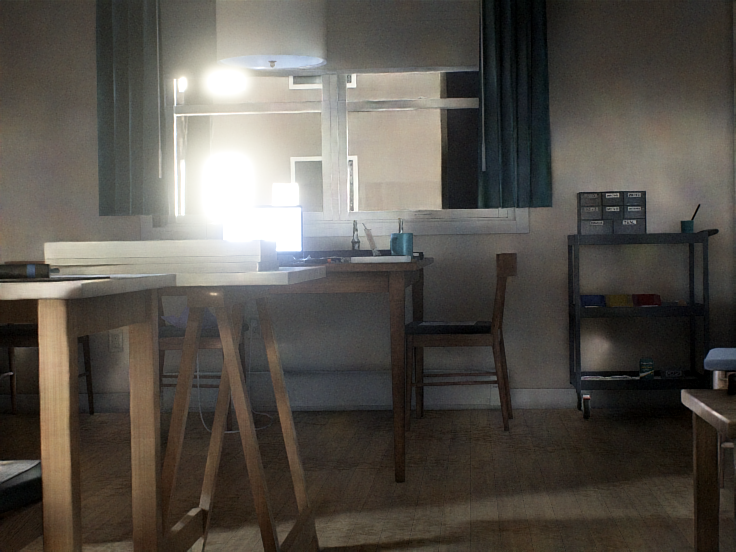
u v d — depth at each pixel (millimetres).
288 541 2672
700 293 6625
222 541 3766
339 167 6910
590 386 6223
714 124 6604
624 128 6636
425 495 4408
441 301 6718
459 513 4101
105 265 2525
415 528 3893
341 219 6914
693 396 1954
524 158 6568
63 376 1900
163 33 6888
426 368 6730
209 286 2522
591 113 6646
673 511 4073
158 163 6753
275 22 4777
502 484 4585
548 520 3973
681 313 6186
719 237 6613
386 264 4551
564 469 4868
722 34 6593
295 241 5429
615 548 3592
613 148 6642
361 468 4970
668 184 6626
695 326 6630
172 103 7002
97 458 5326
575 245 6214
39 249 6861
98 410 6846
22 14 6843
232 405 6791
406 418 5952
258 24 4778
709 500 2007
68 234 6848
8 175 6865
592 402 6666
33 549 3707
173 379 6754
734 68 6563
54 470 1903
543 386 6690
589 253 6661
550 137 6663
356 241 5681
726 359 4018
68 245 2524
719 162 6606
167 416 6642
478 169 6590
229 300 2575
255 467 2542
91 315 2056
